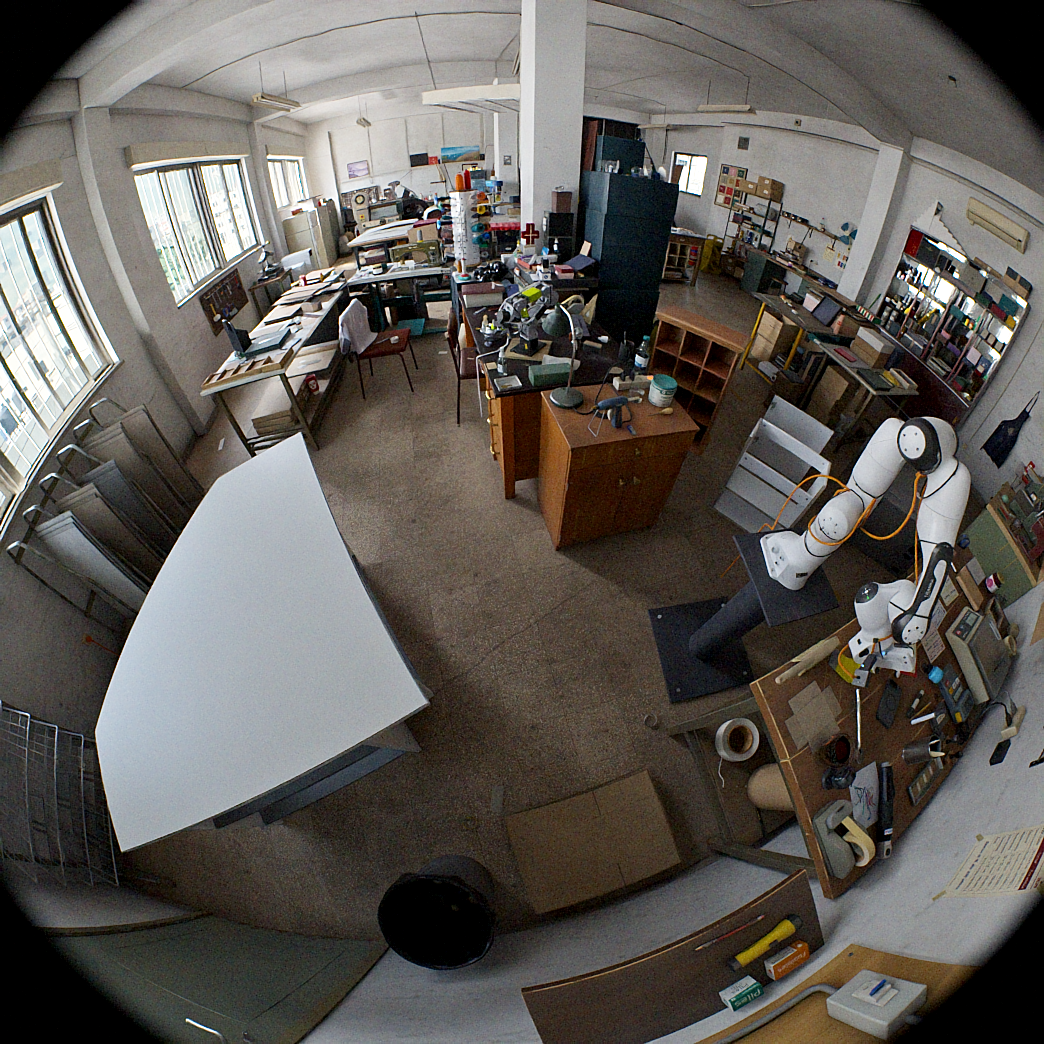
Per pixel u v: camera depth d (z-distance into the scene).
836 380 2.418
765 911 0.350
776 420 2.232
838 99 1.248
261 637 0.765
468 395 2.905
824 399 2.621
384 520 2.132
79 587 1.147
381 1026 0.256
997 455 1.928
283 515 1.004
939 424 0.444
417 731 1.424
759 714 0.856
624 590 1.866
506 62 2.926
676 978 0.285
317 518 0.998
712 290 5.133
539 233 2.375
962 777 0.396
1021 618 0.750
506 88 1.822
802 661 0.729
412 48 2.088
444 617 1.771
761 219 4.718
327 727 0.652
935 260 1.870
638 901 0.871
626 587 1.877
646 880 0.999
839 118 1.986
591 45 2.193
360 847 1.067
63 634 0.932
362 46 1.721
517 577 1.914
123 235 1.187
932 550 0.467
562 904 0.909
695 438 2.536
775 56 1.047
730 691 1.509
